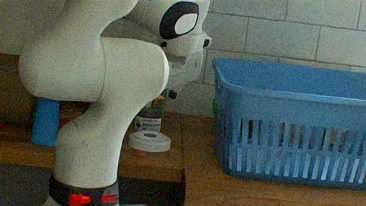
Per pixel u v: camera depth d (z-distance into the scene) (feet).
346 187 5.847
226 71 6.543
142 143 6.120
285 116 5.624
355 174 5.821
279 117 5.625
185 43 5.728
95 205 4.403
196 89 7.311
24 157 5.813
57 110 5.957
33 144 5.951
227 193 5.458
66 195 4.427
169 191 7.572
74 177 4.421
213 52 7.232
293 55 7.257
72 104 7.190
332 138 6.984
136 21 5.509
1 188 7.525
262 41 7.219
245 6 7.140
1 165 7.471
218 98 6.110
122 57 4.340
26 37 7.188
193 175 5.722
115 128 4.406
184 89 7.308
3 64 6.909
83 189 4.418
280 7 7.150
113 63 4.311
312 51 7.253
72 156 4.400
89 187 4.446
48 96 4.297
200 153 6.248
